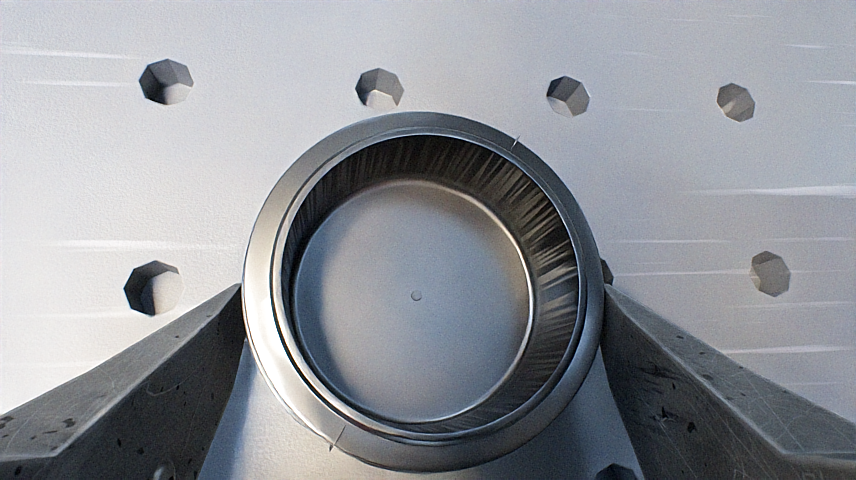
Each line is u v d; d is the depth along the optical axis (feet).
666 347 0.320
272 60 0.488
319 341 0.426
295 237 0.395
